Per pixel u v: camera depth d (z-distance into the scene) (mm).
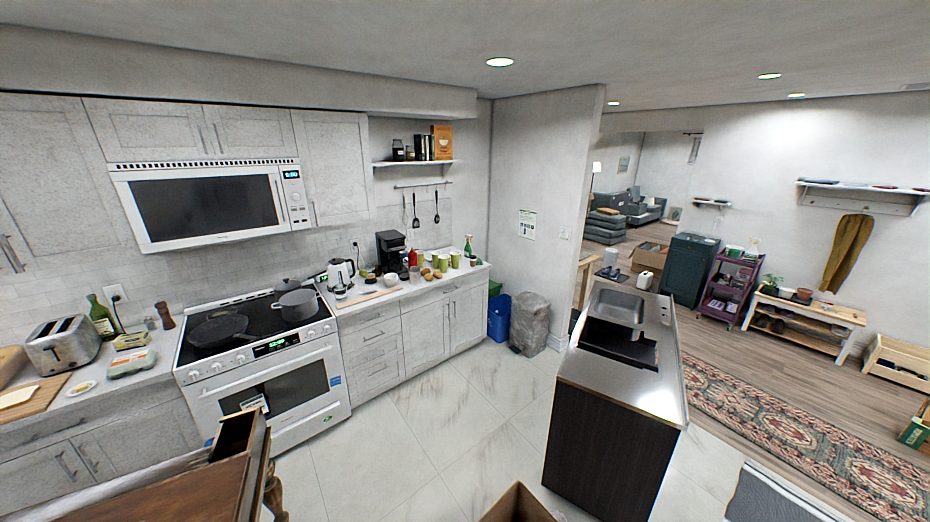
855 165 2602
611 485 1423
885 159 2476
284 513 1468
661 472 1264
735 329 3212
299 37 1164
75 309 1576
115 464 1404
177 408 1488
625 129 4033
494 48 1294
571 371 1421
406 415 2194
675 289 3636
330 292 2125
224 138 1512
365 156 1971
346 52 1361
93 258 1351
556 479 1605
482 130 2916
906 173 2412
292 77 1576
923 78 1873
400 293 2114
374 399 2328
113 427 1355
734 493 1708
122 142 1313
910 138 2366
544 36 1144
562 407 1440
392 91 1916
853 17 960
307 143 1751
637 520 1403
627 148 7273
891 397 2362
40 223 1238
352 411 2225
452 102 2206
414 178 2605
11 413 1158
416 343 2375
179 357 1478
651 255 4353
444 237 2986
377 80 1841
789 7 890
